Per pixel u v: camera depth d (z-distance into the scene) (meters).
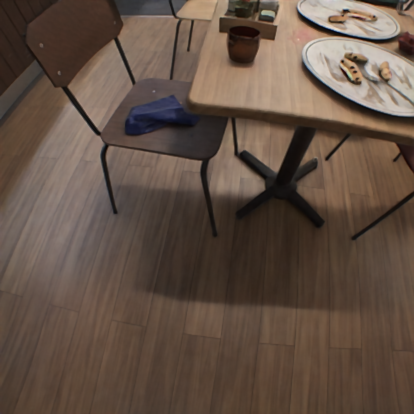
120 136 0.791
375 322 0.931
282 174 1.090
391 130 0.412
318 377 0.838
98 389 0.807
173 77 1.668
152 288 1.000
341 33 0.601
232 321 0.944
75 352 0.866
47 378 0.813
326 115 0.419
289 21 0.620
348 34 0.565
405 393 0.801
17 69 1.526
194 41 1.944
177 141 0.782
